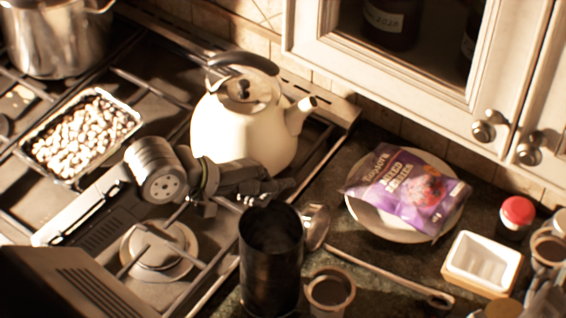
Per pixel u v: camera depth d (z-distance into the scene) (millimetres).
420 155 1643
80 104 1647
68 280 559
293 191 1615
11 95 1765
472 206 1587
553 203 1547
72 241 1120
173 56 1843
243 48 1803
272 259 1290
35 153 1564
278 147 1540
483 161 1591
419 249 1525
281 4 1645
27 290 539
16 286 543
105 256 1516
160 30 1840
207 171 1168
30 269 542
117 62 1782
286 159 1574
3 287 547
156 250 1495
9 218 1508
